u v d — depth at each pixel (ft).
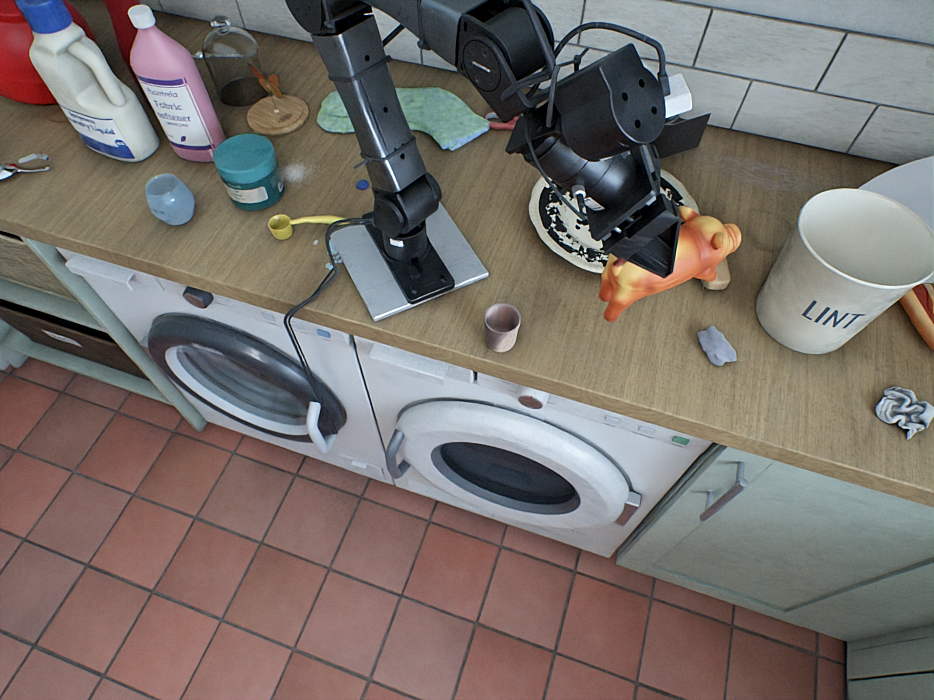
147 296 3.774
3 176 3.293
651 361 2.693
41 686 4.597
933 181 2.995
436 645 4.744
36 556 5.113
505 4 1.687
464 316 2.826
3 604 4.910
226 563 5.081
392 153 2.387
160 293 3.671
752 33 3.071
